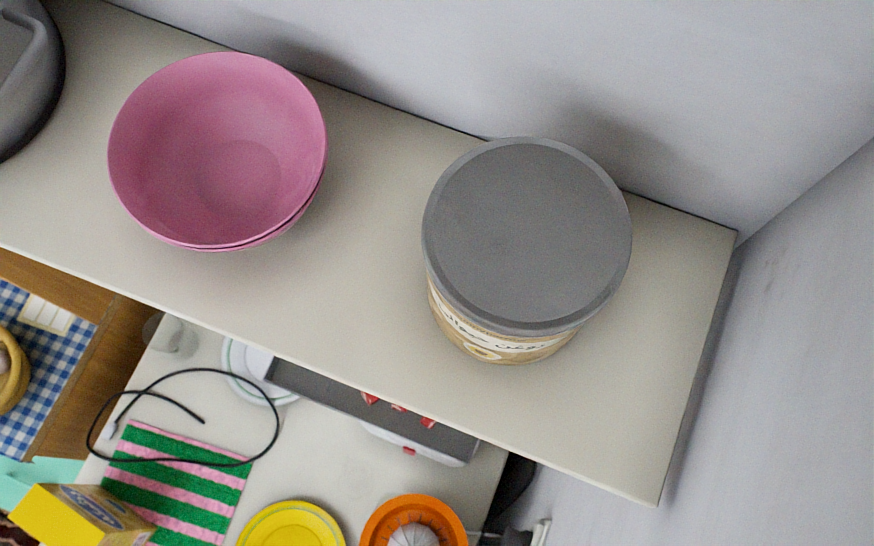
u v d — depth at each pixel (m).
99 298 1.214
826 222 0.424
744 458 0.410
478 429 0.509
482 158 0.438
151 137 0.530
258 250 0.546
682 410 0.514
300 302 0.535
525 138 0.441
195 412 1.280
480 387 0.518
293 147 0.545
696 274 0.544
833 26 0.348
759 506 0.370
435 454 1.078
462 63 0.491
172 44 0.598
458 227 0.424
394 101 0.577
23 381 1.187
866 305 0.340
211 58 0.519
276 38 0.557
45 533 1.028
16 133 0.550
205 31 0.592
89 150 0.569
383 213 0.556
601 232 0.424
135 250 0.545
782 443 0.371
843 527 0.292
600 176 0.434
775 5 0.349
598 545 0.661
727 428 0.453
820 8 0.341
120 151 0.503
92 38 0.599
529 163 0.437
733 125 0.442
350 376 0.519
